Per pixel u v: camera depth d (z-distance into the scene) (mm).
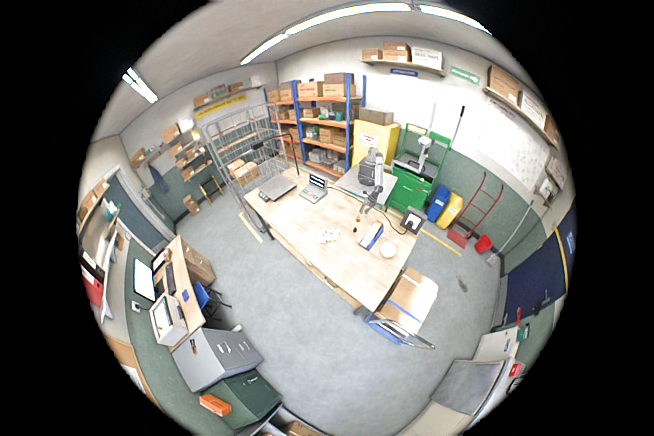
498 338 538
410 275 1262
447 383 561
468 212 1774
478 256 1629
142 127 844
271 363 1066
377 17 400
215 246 2061
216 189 2761
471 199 1492
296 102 2246
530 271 584
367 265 915
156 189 1753
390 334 1116
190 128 1678
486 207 1458
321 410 690
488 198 1369
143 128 878
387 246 949
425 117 1472
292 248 1757
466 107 937
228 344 855
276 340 1249
